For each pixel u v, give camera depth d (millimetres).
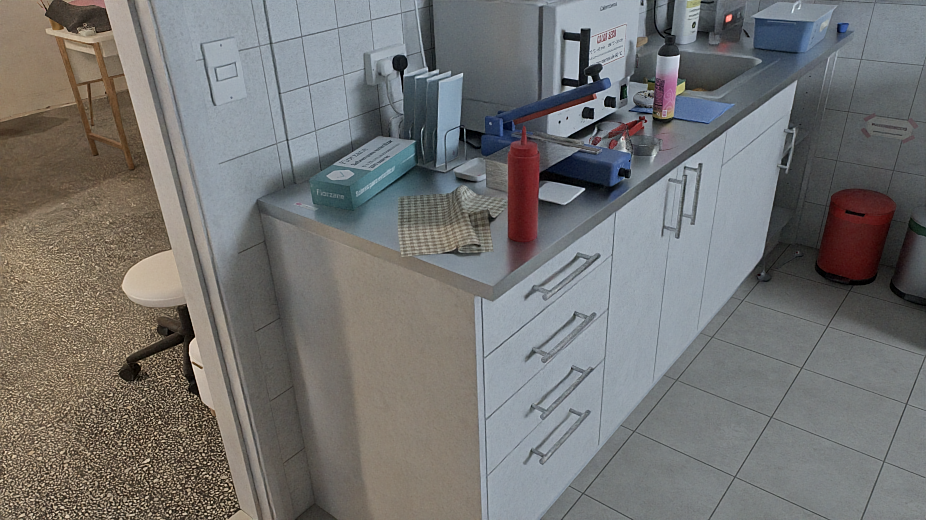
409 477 1560
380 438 1572
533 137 1575
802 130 2856
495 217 1375
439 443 1432
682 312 2119
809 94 2806
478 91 1723
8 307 2891
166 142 1351
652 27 2719
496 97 1696
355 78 1609
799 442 2068
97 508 1949
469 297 1196
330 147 1608
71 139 4743
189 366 2343
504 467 1461
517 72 1630
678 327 2129
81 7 4067
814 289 2786
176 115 1305
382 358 1438
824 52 2403
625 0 1729
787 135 2813
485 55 1667
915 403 2198
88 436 2202
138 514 1925
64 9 3984
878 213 2647
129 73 1347
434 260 1233
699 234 2038
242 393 1618
